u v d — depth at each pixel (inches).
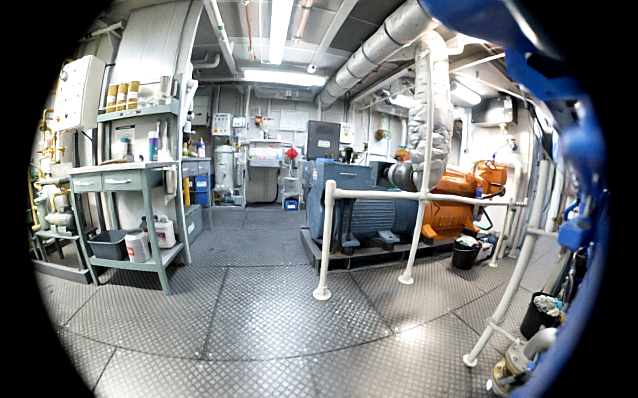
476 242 58.65
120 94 32.56
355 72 78.18
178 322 31.30
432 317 38.66
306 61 86.62
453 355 26.93
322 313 41.33
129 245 33.79
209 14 39.80
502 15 6.96
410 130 58.10
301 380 24.42
